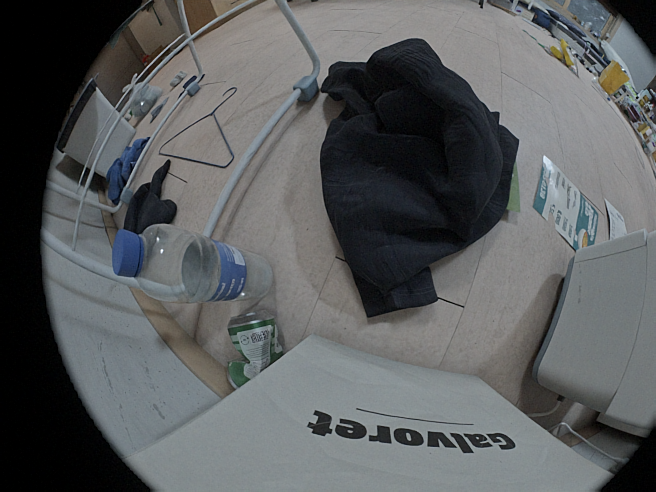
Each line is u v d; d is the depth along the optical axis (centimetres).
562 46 40.2
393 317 25.4
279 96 33.6
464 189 18.5
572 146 32.9
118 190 26.3
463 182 18.5
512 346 24.3
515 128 32.5
